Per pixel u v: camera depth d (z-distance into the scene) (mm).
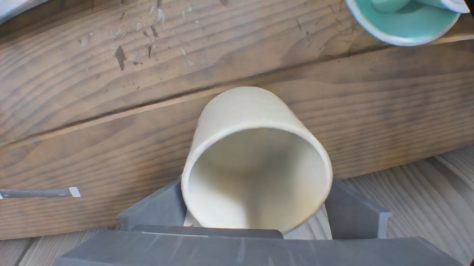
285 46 172
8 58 167
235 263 52
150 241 63
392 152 221
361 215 89
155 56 173
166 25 163
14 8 134
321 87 188
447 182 206
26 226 260
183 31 166
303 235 206
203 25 164
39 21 156
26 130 198
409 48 174
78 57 171
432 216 182
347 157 222
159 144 210
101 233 67
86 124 200
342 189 111
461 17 158
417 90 191
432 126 208
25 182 227
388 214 74
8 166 217
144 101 191
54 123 196
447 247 154
